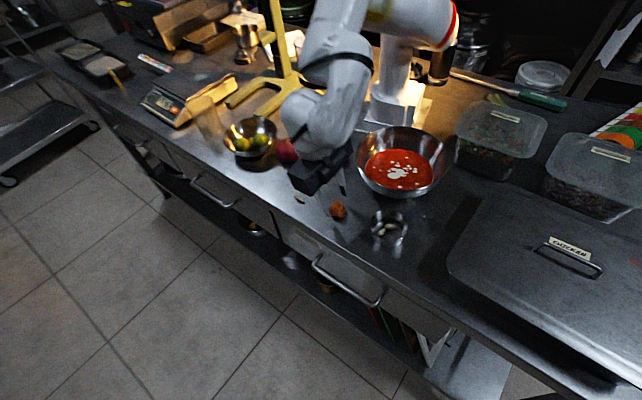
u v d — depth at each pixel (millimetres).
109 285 1643
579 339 456
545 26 2083
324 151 526
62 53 1275
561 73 1868
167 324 1489
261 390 1286
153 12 1199
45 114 2427
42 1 3758
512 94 908
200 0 1279
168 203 1960
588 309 478
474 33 1880
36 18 3347
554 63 1926
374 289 710
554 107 852
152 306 1551
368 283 707
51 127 2314
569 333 461
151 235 1819
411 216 692
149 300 1572
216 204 1630
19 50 3536
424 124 877
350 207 722
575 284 502
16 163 2115
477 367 1077
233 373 1334
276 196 761
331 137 458
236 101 1003
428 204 708
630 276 503
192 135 937
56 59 3343
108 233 1856
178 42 1281
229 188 877
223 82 1008
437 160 722
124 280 1654
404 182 714
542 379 507
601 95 1994
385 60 750
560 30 2082
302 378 1300
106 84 1157
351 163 807
